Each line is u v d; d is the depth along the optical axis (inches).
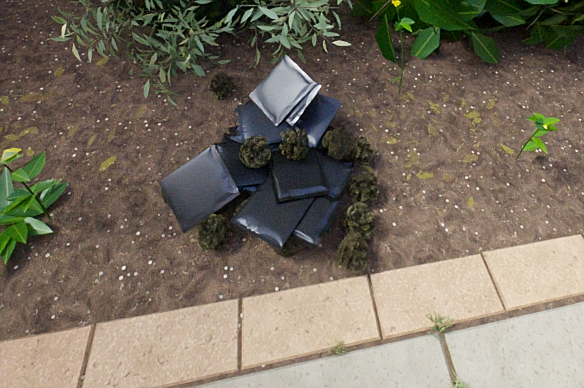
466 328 27.32
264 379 24.31
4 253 27.66
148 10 42.41
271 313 26.94
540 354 26.44
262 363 24.90
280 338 25.92
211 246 28.83
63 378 23.59
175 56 40.40
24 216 29.90
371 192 33.29
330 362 25.21
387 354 25.77
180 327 25.95
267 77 36.91
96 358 24.39
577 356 26.53
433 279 29.41
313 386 24.26
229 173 30.38
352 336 26.30
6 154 24.31
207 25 44.85
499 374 25.46
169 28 45.63
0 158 33.82
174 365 24.47
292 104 35.07
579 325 27.91
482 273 30.02
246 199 31.40
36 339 24.85
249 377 24.32
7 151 24.49
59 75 41.28
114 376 23.84
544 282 29.84
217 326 26.16
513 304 28.51
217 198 29.86
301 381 24.39
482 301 28.55
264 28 37.57
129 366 24.24
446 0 45.72
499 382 25.15
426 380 24.94
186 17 37.75
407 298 28.30
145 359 24.56
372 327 26.77
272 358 25.09
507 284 29.51
